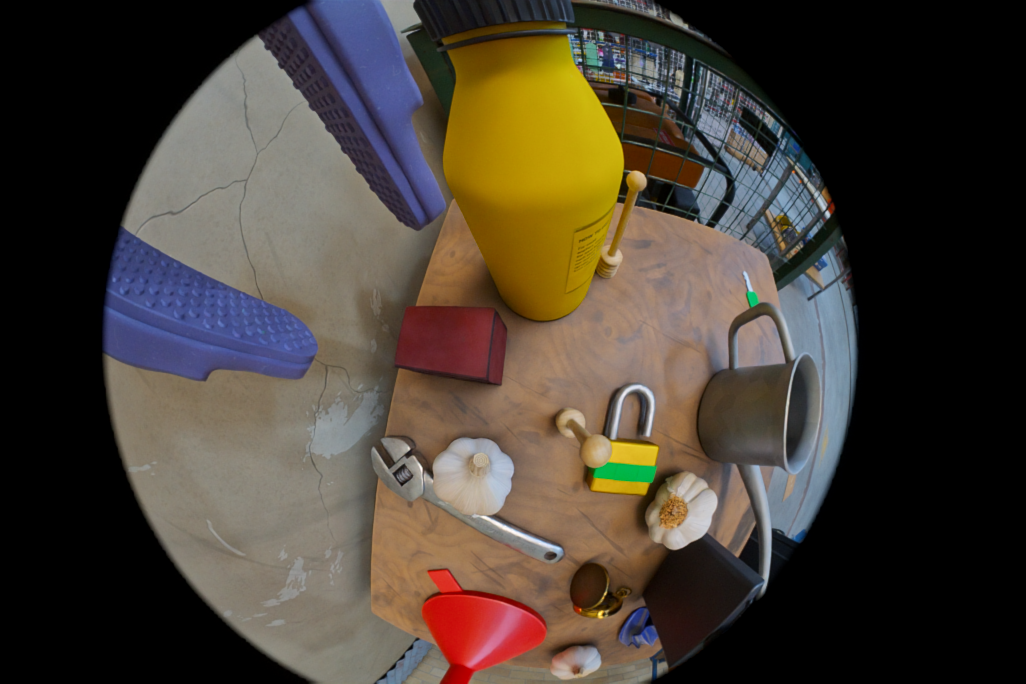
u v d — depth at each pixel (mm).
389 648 178
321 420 162
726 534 73
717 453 100
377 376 232
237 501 69
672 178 285
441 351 154
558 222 75
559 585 122
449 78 137
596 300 181
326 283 154
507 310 202
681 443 130
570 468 155
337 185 135
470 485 125
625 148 279
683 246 164
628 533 122
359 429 210
